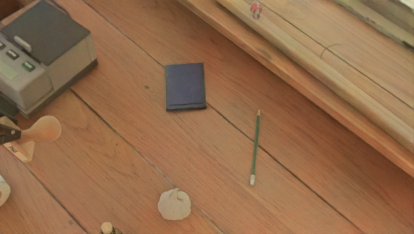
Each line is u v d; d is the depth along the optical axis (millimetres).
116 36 1407
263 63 1261
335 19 1291
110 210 1172
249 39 1273
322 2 1319
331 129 1246
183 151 1235
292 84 1227
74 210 1176
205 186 1190
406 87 1189
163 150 1238
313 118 1263
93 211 1173
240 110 1282
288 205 1161
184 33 1403
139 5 1456
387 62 1224
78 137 1265
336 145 1226
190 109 1285
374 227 1129
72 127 1279
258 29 1269
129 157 1233
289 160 1213
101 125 1278
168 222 1153
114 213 1169
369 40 1256
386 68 1216
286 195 1172
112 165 1225
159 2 1458
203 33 1400
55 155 1244
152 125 1272
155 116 1284
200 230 1142
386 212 1144
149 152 1237
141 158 1231
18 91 1227
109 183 1204
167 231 1144
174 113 1286
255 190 1181
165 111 1289
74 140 1261
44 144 1259
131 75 1345
